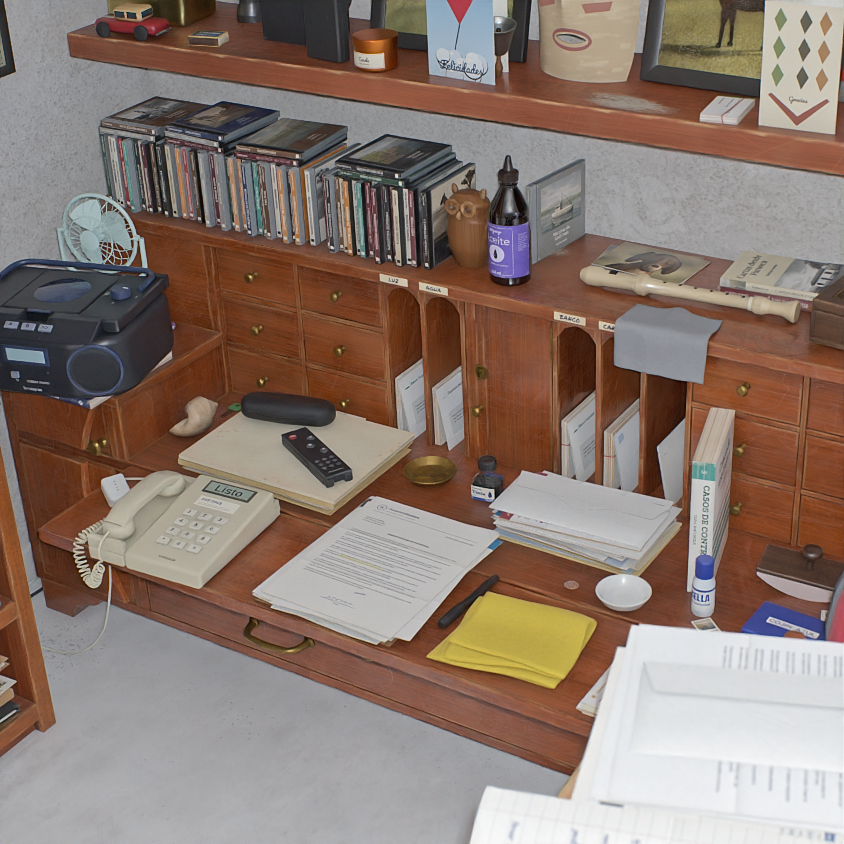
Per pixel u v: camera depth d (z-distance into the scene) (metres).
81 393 2.420
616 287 2.301
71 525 2.381
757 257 2.316
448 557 2.228
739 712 1.219
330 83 2.349
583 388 2.431
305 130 2.557
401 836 2.307
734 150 2.044
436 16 2.249
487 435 2.465
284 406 2.518
